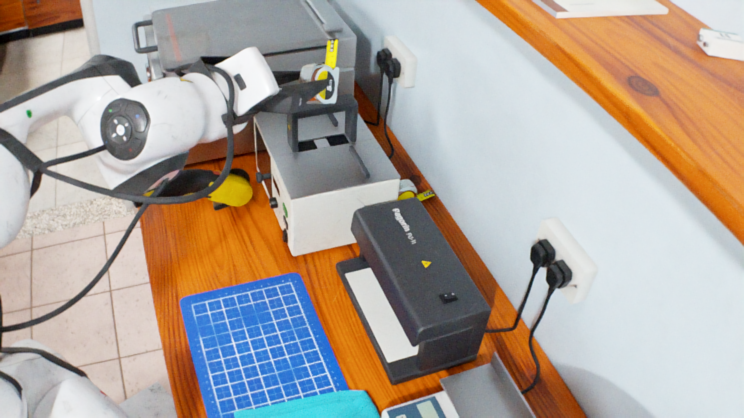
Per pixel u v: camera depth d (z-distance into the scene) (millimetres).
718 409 672
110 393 1812
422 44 1258
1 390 602
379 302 1082
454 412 907
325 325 1069
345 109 1146
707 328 677
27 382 679
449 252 1014
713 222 643
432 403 916
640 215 762
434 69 1233
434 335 921
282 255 1185
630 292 809
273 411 932
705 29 529
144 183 722
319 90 918
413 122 1387
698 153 400
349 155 1174
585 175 857
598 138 812
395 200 1169
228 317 1065
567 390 986
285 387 968
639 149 739
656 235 740
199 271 1143
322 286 1134
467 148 1177
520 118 984
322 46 1287
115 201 2466
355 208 1146
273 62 1265
